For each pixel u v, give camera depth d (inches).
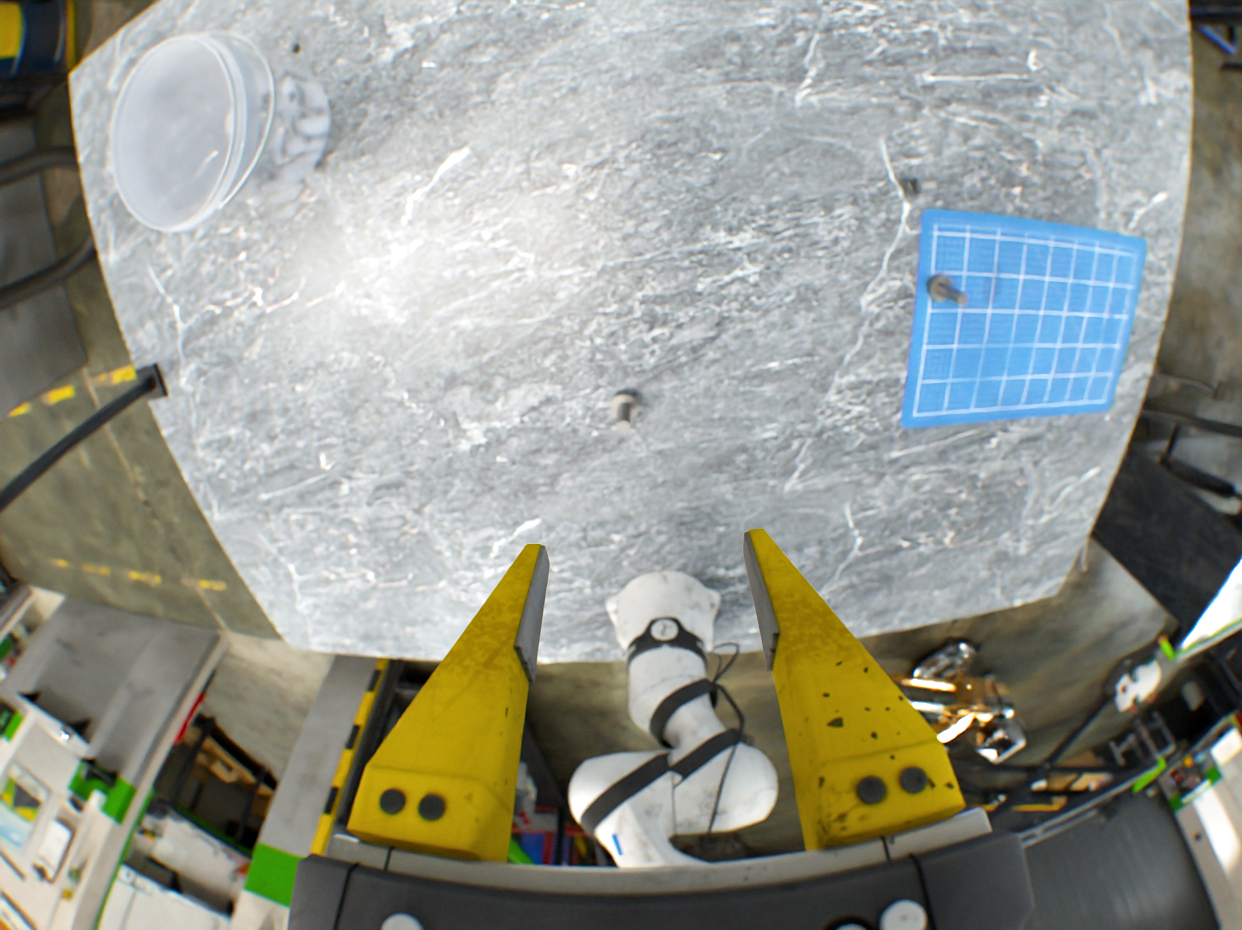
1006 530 30.03
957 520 29.37
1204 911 60.59
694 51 16.52
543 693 87.34
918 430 25.84
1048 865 117.49
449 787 2.56
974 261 20.62
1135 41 12.50
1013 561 31.75
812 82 16.98
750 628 34.25
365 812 2.36
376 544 30.24
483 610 4.06
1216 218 37.73
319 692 73.68
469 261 21.28
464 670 3.45
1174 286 44.67
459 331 23.03
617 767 20.93
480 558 30.65
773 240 20.82
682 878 2.21
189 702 70.87
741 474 27.34
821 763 2.56
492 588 32.07
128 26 11.85
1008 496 28.42
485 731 2.97
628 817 18.71
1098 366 23.14
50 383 43.09
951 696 71.73
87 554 74.74
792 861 2.21
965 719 68.77
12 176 22.51
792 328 22.99
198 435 25.84
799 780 2.90
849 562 31.02
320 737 65.98
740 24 15.79
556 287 22.03
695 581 31.31
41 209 35.78
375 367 23.89
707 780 19.90
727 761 20.65
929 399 24.71
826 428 25.82
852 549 30.41
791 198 19.79
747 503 28.37
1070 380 23.75
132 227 18.37
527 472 27.25
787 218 20.27
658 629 27.63
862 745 2.59
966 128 17.30
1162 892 80.90
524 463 26.95
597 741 97.59
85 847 35.42
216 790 121.18
